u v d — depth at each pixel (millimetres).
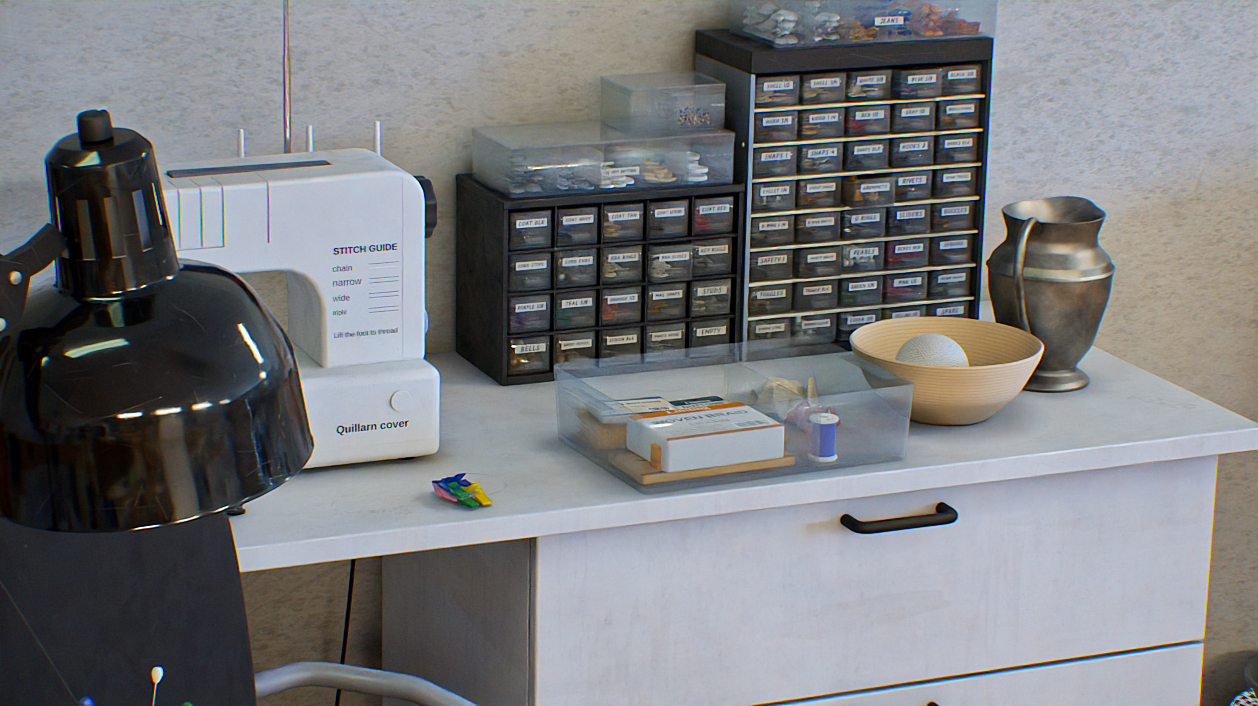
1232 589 4048
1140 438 3213
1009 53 3697
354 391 3028
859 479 3073
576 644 3020
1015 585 3215
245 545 2827
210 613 2615
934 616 3184
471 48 3414
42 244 1558
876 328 3336
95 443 1536
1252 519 4031
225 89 3312
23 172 3246
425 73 3400
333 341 3046
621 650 3042
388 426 3053
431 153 3428
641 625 3044
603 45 3478
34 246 1555
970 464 3123
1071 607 3252
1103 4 3732
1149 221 3843
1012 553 3203
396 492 2988
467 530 2910
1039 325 3344
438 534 2899
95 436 1535
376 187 3022
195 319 1558
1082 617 3261
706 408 3111
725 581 3070
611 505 2966
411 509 2938
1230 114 3850
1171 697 3338
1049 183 3768
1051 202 3437
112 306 1560
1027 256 3337
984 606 3206
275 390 1582
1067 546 3229
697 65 3511
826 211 3466
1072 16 3719
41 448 1545
